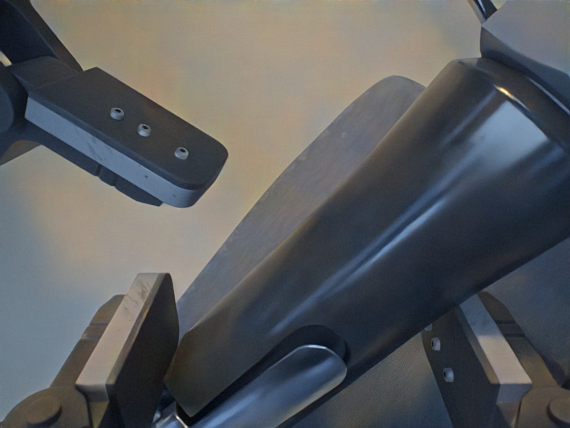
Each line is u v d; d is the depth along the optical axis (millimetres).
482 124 69
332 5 172
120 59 174
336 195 88
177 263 159
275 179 162
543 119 66
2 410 154
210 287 155
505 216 70
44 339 157
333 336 86
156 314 98
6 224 166
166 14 176
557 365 138
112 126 91
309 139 163
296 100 166
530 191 68
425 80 164
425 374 145
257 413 87
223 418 89
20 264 163
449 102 74
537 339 141
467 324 86
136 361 86
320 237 85
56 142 97
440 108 75
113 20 178
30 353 157
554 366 138
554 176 67
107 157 90
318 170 160
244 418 88
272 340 86
